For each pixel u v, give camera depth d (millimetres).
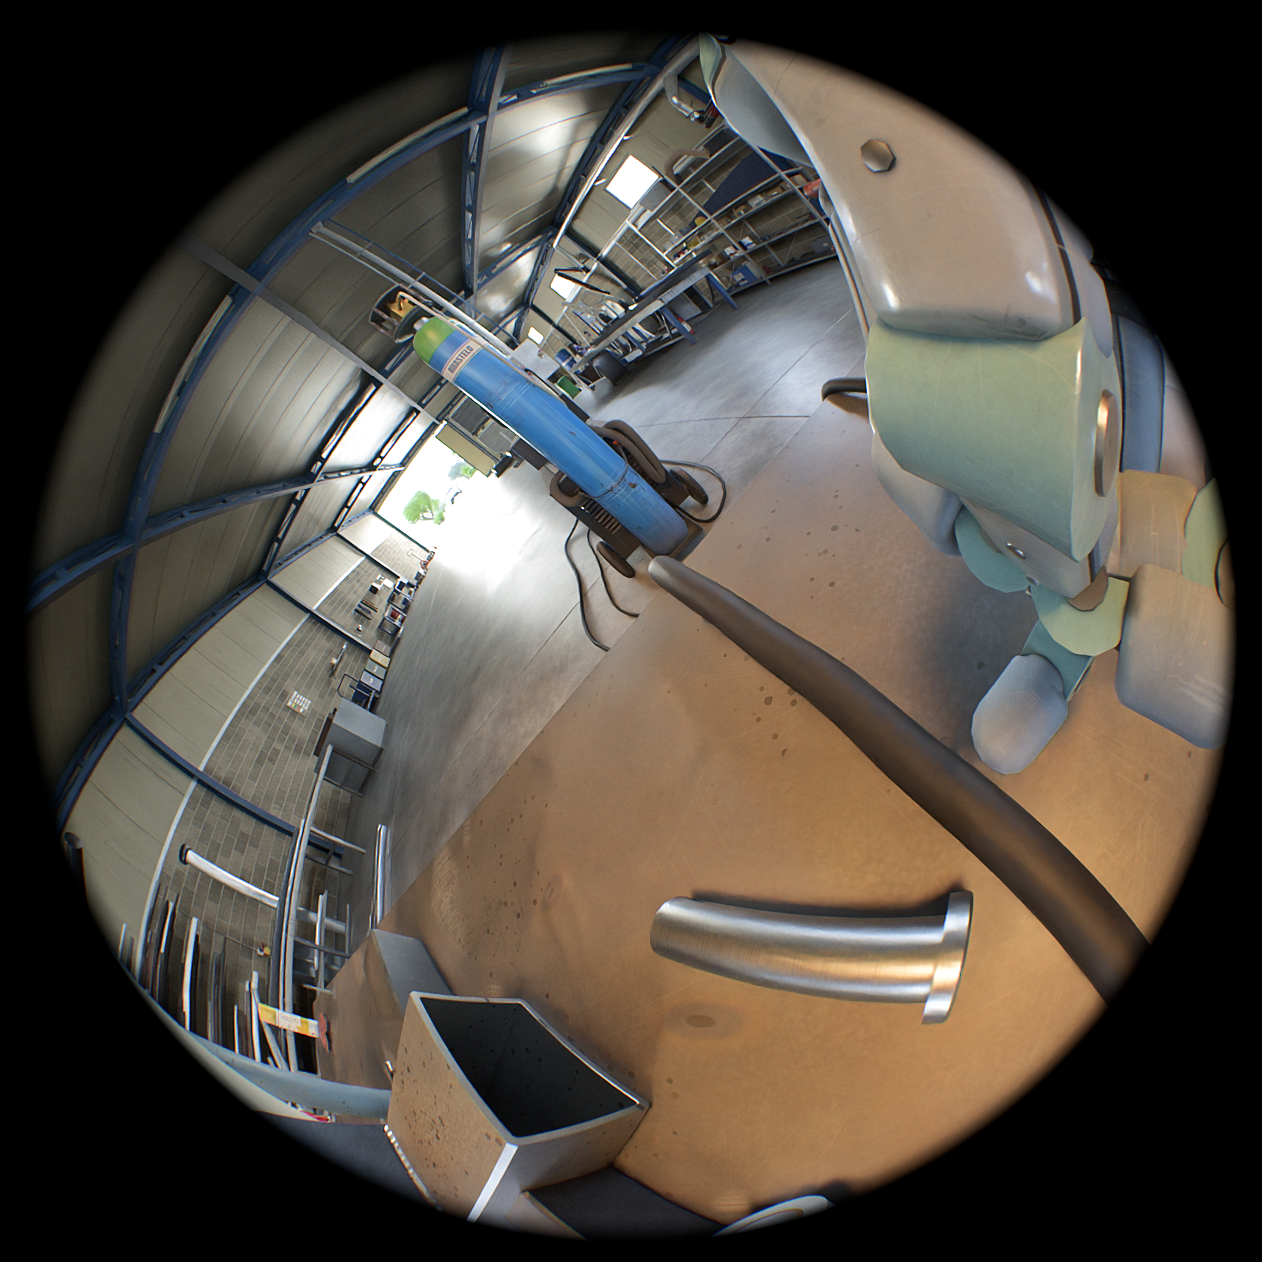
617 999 132
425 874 333
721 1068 80
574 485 1616
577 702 297
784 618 199
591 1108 82
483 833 294
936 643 128
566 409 1257
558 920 188
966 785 80
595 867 196
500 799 303
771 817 147
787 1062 68
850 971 65
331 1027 317
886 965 59
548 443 1276
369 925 2121
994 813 68
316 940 1849
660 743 216
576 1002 143
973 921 62
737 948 94
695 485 1667
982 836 68
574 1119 78
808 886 117
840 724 131
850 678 134
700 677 222
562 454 1311
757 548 242
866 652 153
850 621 167
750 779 165
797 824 136
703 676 220
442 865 316
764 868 135
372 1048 207
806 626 186
